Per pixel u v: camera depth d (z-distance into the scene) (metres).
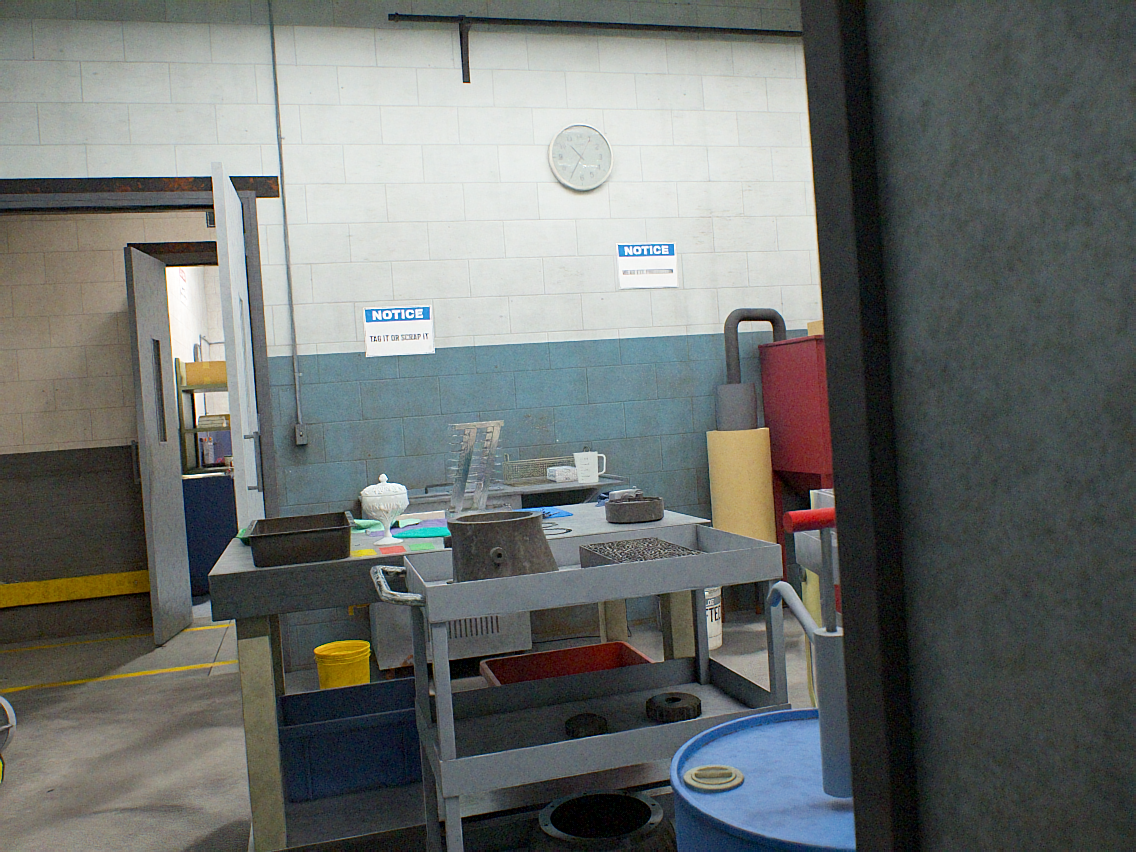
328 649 4.239
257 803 2.266
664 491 5.233
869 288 0.654
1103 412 0.483
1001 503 0.561
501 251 4.993
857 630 0.682
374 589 2.309
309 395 4.731
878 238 0.656
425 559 2.297
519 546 2.012
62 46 4.432
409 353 4.859
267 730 2.272
